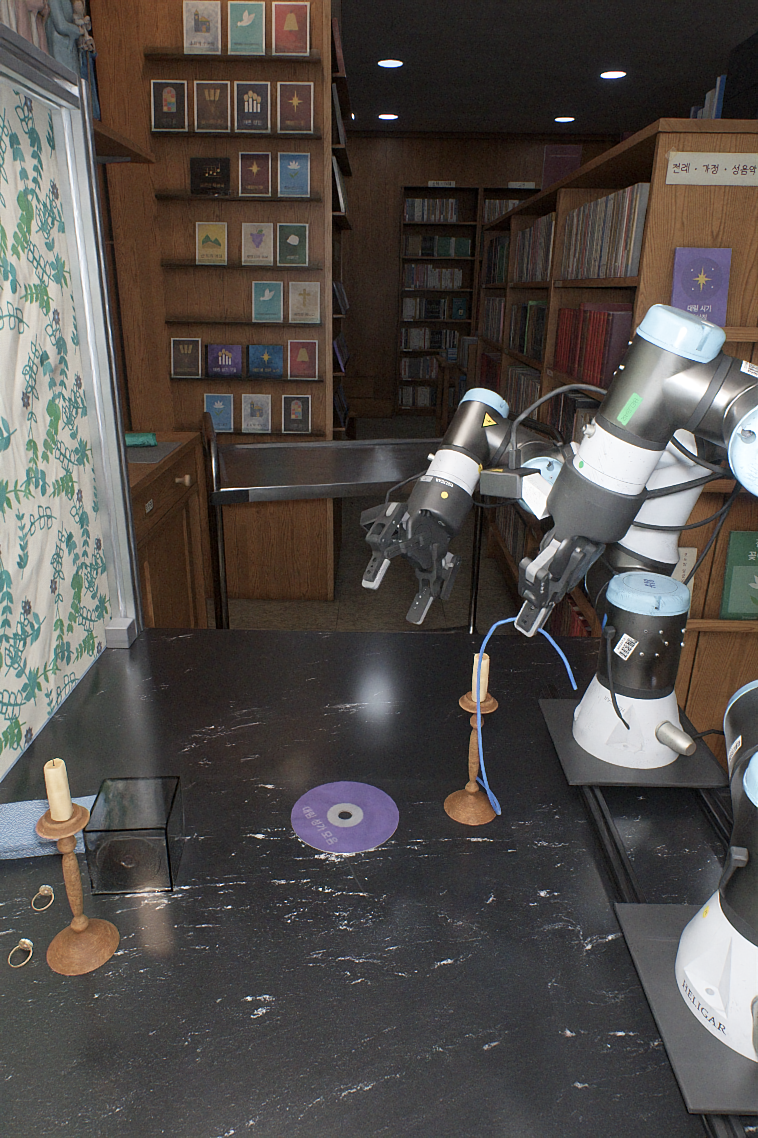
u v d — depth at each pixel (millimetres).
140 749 929
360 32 4546
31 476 925
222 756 918
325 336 2879
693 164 1555
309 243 2762
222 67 2566
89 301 1047
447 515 877
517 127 7111
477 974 630
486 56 4973
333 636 1239
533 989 618
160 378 2941
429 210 7376
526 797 852
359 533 4175
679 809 836
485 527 4172
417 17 4281
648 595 816
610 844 752
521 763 913
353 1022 588
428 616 3127
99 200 1023
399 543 859
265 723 989
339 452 2032
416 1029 583
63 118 962
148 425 3007
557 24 4357
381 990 615
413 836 788
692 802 848
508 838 788
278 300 2815
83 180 984
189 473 2350
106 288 1056
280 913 689
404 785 869
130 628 1191
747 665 1974
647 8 4091
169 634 1237
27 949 647
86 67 2127
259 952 648
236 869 740
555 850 772
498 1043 573
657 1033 583
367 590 3387
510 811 829
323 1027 583
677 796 858
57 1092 533
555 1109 527
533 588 653
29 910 688
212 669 1126
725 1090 515
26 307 904
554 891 719
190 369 2897
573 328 2301
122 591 1204
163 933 666
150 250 2775
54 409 986
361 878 731
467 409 922
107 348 1063
